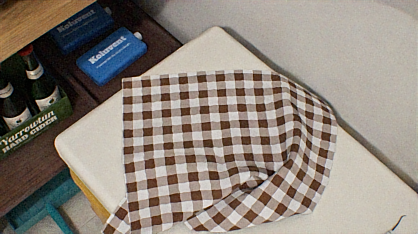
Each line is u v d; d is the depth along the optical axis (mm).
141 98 783
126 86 794
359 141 892
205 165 713
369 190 719
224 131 758
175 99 785
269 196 671
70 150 733
